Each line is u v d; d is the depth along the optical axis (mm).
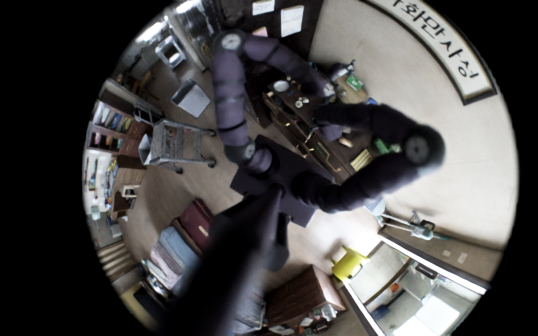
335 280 1549
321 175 627
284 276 1604
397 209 1490
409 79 416
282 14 306
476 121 178
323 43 613
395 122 190
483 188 244
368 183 269
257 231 98
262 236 98
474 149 260
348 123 310
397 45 302
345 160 863
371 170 257
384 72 511
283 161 636
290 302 1132
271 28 380
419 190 919
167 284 710
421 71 317
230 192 1546
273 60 270
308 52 759
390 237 1495
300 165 646
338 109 326
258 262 74
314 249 1660
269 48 229
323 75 452
